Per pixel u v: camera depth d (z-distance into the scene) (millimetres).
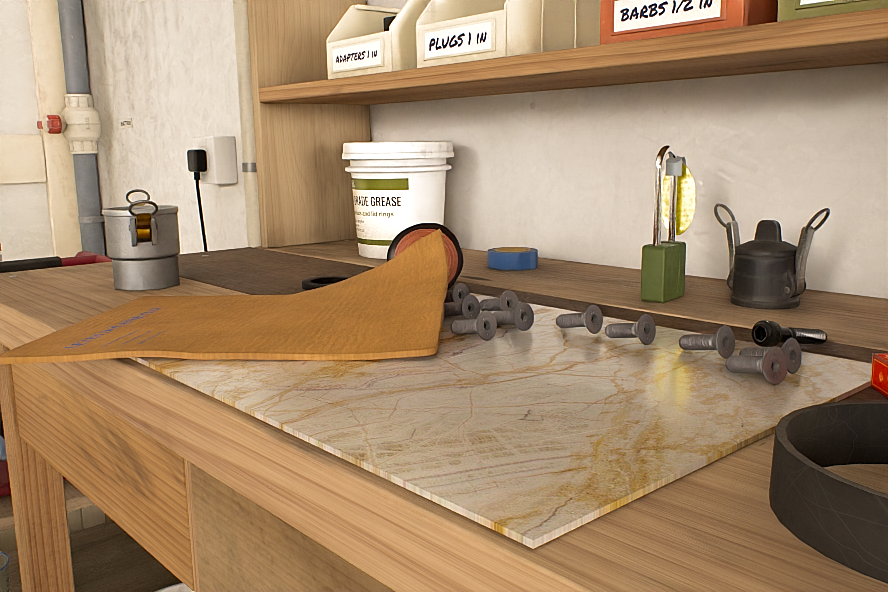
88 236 1894
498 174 1001
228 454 414
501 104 981
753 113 748
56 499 919
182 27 1583
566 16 772
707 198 794
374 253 970
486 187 1019
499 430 371
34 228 1949
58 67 1920
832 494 248
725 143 773
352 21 951
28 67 1899
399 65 853
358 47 884
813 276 727
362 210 968
